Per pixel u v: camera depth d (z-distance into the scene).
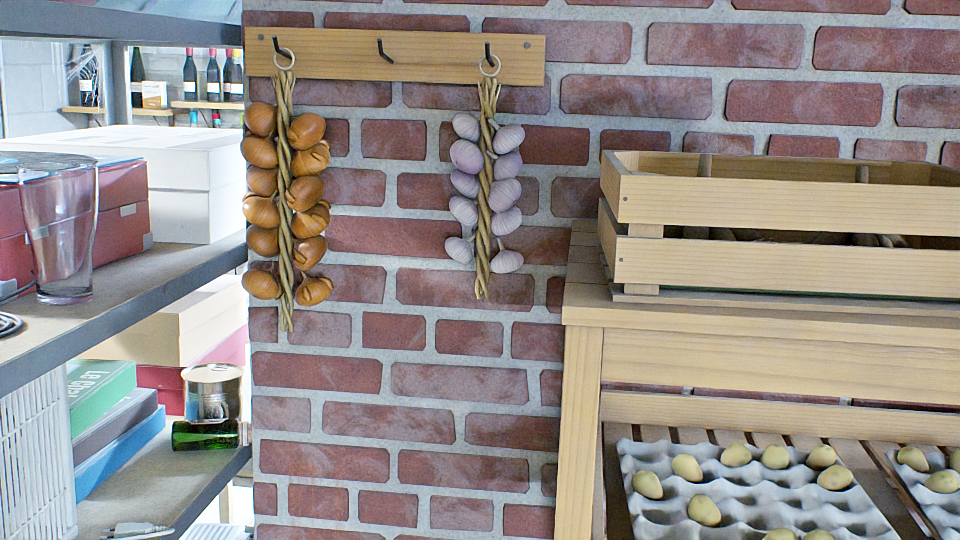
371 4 1.313
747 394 1.369
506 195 1.243
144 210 1.378
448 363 1.415
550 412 1.413
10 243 1.077
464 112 1.265
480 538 1.472
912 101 1.255
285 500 1.498
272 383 1.453
